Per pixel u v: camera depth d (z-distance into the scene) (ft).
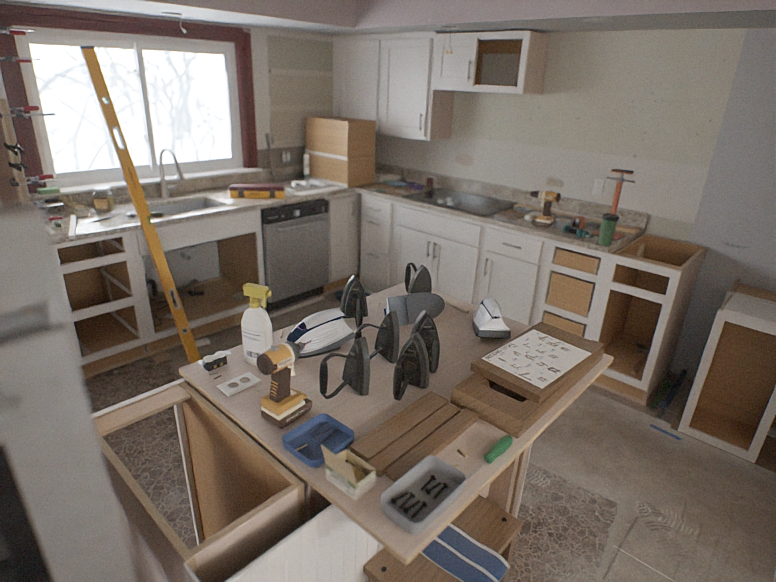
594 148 10.898
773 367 8.578
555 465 8.153
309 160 14.148
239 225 11.133
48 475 1.794
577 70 10.701
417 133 12.815
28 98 9.483
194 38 11.279
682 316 10.113
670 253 10.282
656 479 7.918
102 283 11.246
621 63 10.070
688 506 7.406
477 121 12.719
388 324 5.175
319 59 13.944
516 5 9.038
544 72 11.161
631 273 10.474
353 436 4.043
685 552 6.645
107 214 10.017
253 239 11.882
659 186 10.199
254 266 12.186
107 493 1.993
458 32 11.762
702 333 10.365
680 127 9.654
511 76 11.768
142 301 10.048
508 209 11.705
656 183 10.223
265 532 3.570
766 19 7.462
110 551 2.081
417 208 12.199
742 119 8.934
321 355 5.373
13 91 9.091
